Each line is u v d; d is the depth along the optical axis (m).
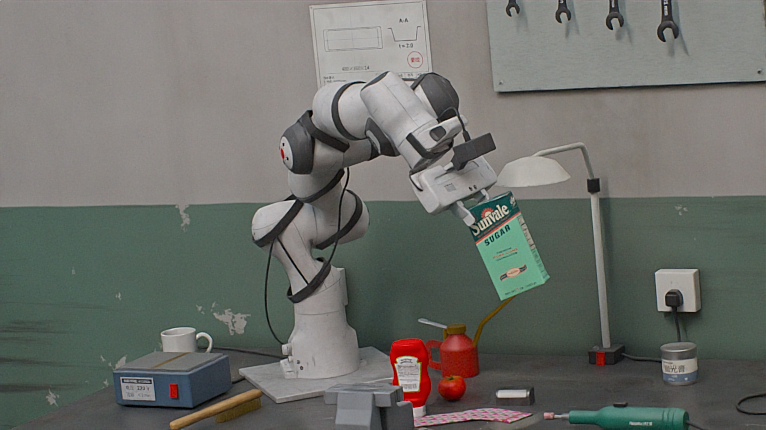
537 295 4.356
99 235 4.877
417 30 4.362
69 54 4.812
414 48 4.374
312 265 4.253
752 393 3.876
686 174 4.141
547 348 4.370
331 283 4.272
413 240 4.472
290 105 4.552
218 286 4.742
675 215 4.170
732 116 4.070
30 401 5.083
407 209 4.464
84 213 4.885
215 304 4.757
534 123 4.278
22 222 4.980
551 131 4.264
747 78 4.023
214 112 4.651
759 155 4.059
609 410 3.690
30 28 4.851
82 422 4.155
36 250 4.977
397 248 4.495
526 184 3.836
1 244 5.026
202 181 4.705
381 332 4.558
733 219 4.112
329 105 3.829
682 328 4.212
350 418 3.671
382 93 3.527
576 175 4.257
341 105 3.805
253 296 4.702
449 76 4.350
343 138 3.859
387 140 3.577
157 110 4.725
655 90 4.136
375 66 4.428
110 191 4.835
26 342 5.050
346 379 4.253
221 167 4.672
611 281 4.267
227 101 4.629
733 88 4.057
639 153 4.180
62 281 4.958
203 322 4.783
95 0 4.745
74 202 4.892
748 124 4.057
